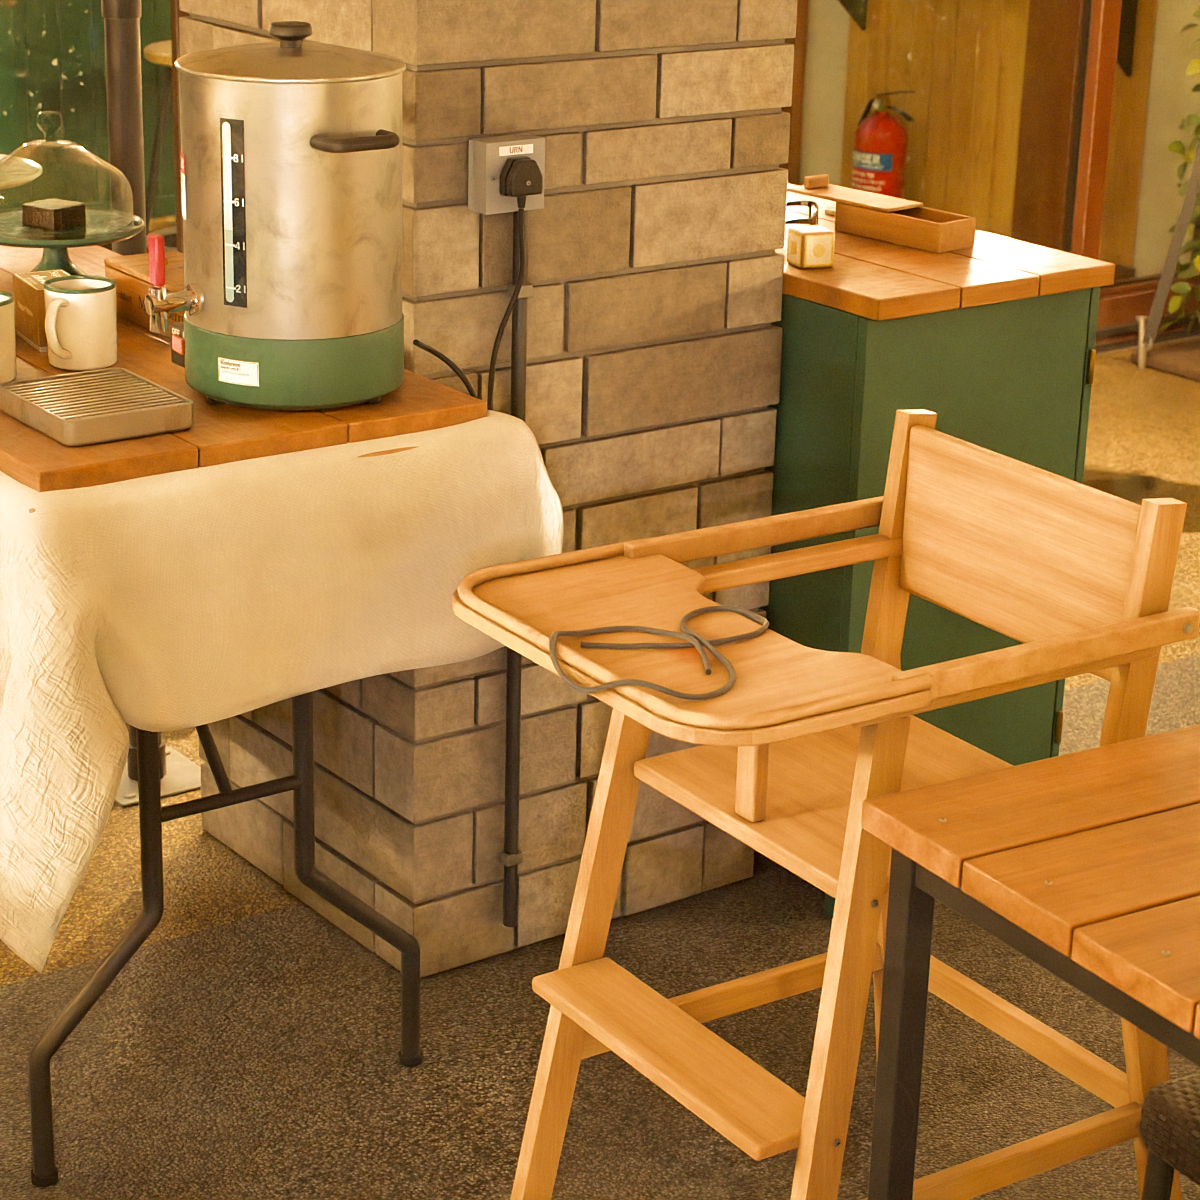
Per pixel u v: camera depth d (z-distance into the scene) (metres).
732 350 3.541
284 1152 3.114
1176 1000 1.965
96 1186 3.034
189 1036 3.373
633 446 3.489
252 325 2.822
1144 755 2.399
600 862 2.845
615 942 3.654
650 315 3.444
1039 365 3.673
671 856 3.742
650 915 3.737
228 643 2.780
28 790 2.656
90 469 2.671
